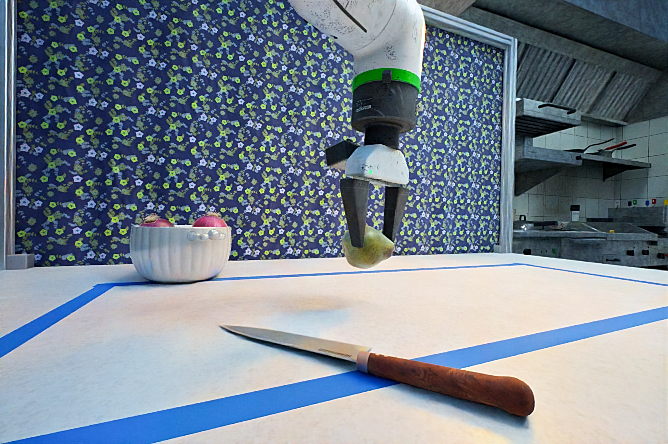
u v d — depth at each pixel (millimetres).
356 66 427
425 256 1178
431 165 1256
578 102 2618
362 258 437
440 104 1267
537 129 2325
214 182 938
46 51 776
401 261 1012
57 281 604
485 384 210
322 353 279
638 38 1568
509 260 1096
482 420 200
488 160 1377
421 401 220
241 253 969
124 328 354
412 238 1218
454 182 1308
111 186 829
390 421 197
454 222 1311
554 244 1779
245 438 179
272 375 253
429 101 1243
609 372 269
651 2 1541
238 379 246
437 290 585
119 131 836
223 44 943
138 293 519
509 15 2013
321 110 1066
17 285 563
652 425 198
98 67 820
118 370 257
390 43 391
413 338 340
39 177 775
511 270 857
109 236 828
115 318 389
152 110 873
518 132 2378
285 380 245
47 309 421
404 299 511
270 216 1006
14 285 562
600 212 2933
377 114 404
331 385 239
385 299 509
